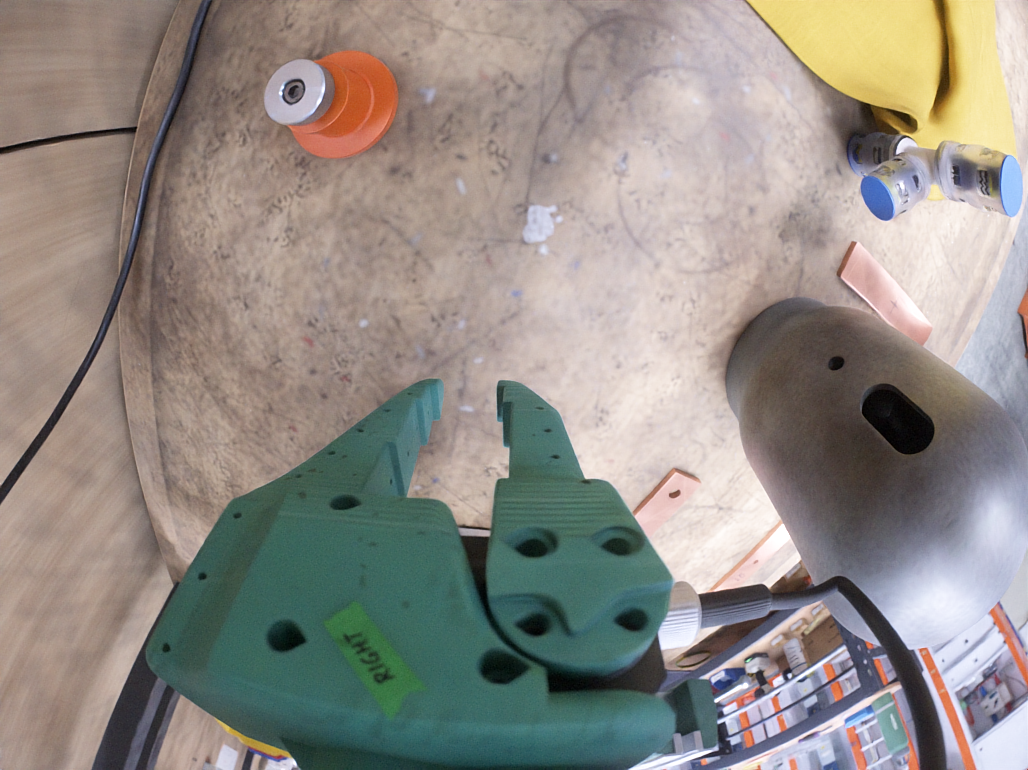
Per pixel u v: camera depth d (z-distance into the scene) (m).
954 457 0.073
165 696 0.333
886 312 0.192
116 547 0.282
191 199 0.170
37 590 0.146
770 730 2.503
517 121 0.161
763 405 0.166
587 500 0.053
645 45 0.139
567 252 0.192
